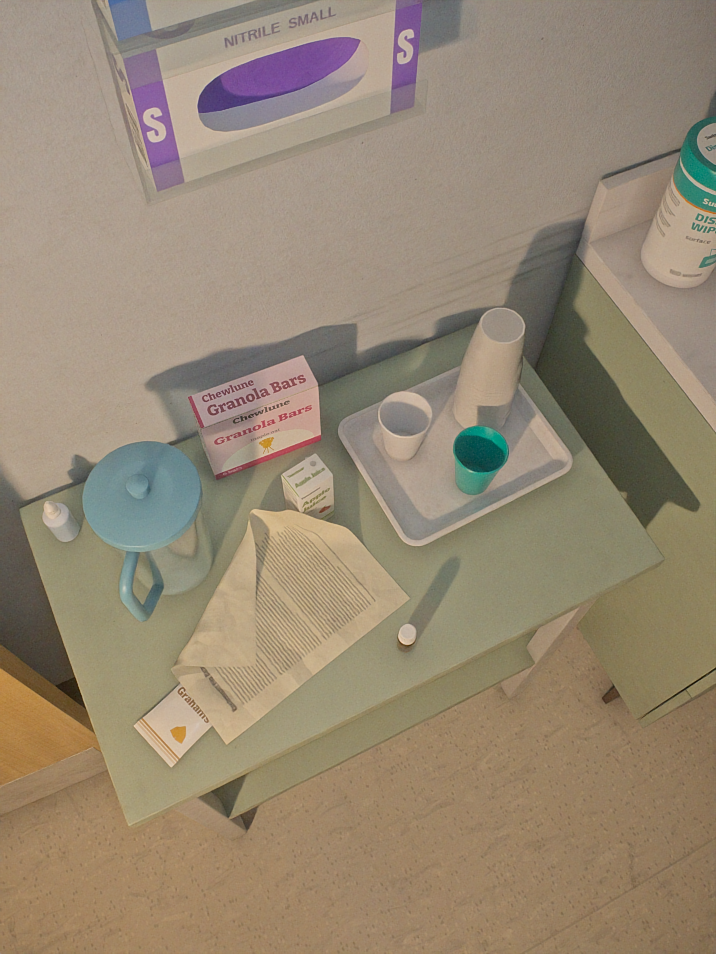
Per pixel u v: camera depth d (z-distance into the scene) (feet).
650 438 3.984
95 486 2.925
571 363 4.393
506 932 5.171
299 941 5.135
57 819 5.437
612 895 5.271
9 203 2.362
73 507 3.578
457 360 3.946
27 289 2.654
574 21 2.763
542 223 3.671
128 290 2.866
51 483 3.597
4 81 2.061
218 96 2.225
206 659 3.257
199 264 2.921
